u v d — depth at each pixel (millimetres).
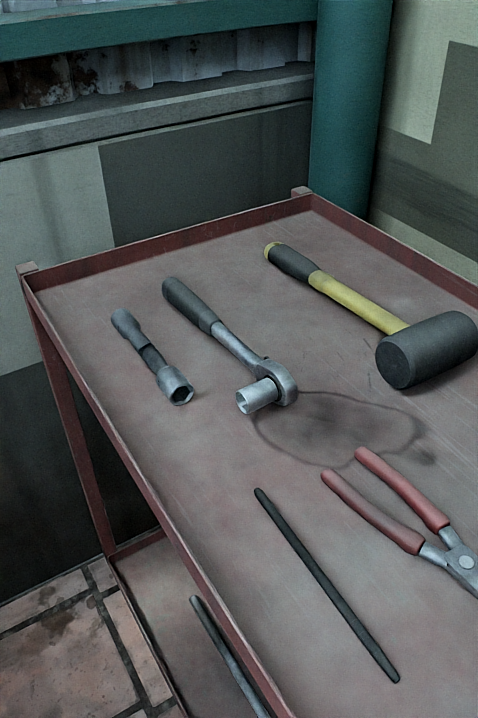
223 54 923
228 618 373
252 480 497
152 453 522
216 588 420
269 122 927
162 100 815
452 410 560
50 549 1207
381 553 440
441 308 696
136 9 728
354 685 366
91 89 844
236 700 941
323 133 912
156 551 1162
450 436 534
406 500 470
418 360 548
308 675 371
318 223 876
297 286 738
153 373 609
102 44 730
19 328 887
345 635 391
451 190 873
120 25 729
